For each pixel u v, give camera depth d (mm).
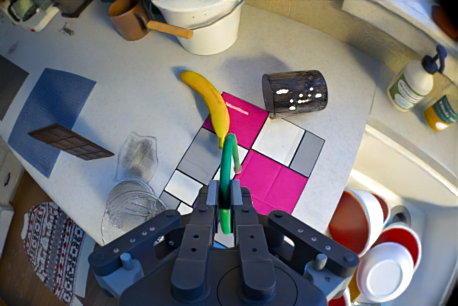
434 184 412
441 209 469
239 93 448
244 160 413
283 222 123
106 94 490
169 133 444
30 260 1331
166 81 476
